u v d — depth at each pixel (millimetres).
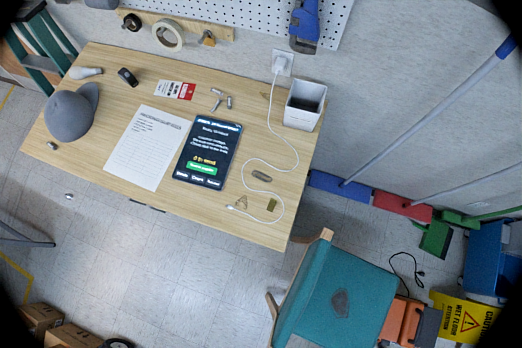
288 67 809
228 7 634
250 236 750
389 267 1567
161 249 1627
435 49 562
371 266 1138
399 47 599
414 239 1620
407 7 494
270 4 586
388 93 769
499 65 515
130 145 851
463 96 658
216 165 815
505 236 1213
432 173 1149
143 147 848
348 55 686
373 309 1067
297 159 827
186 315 1495
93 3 673
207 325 1475
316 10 528
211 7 650
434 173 1141
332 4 532
